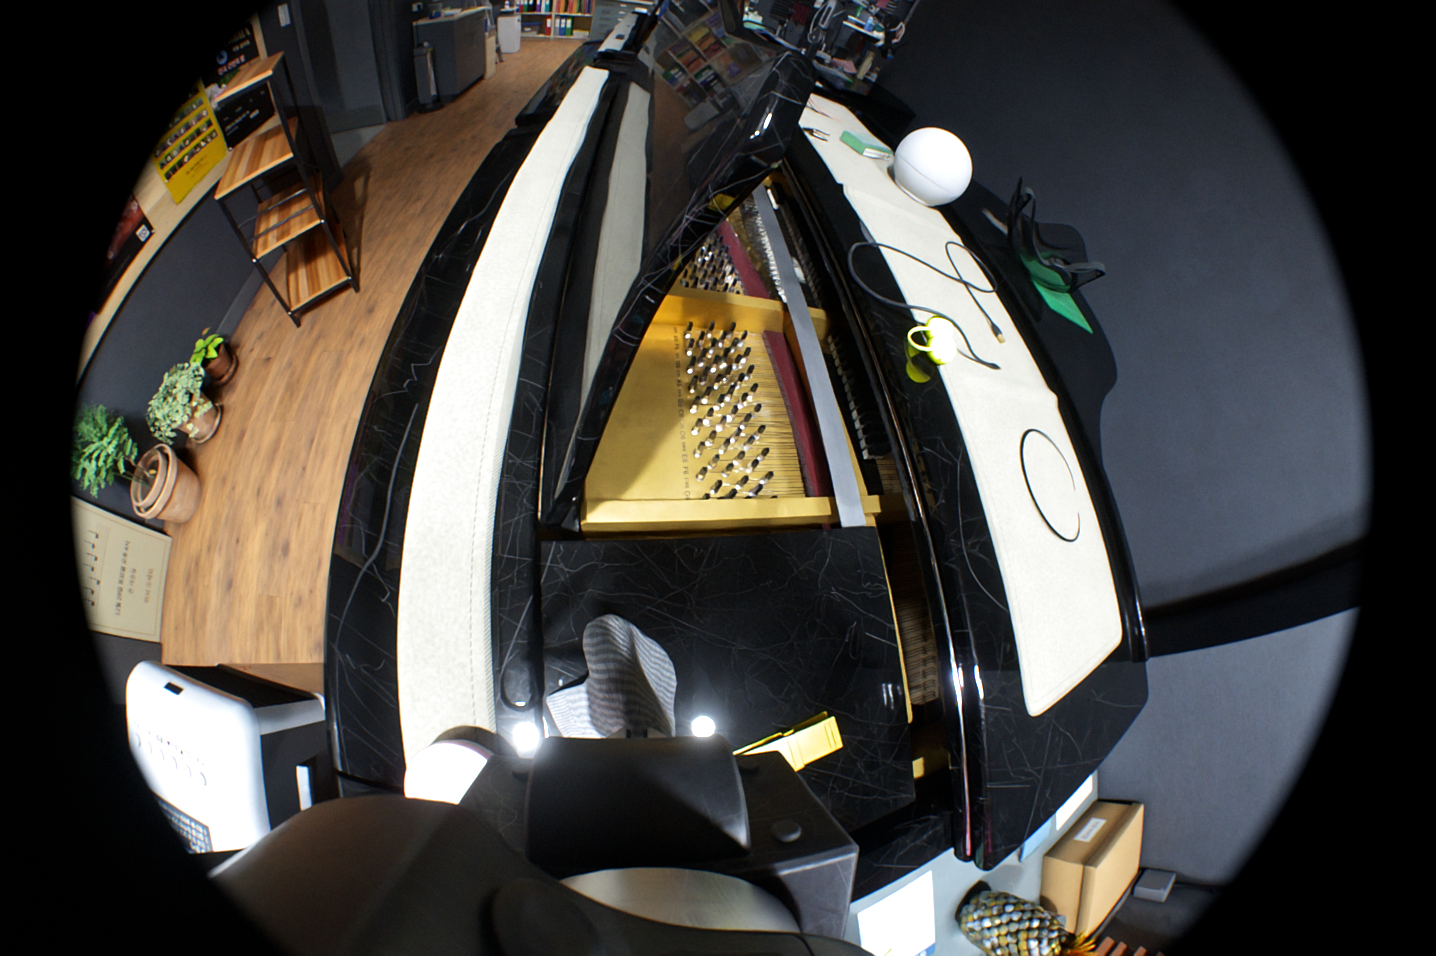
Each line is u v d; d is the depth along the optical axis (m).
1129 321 0.800
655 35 0.353
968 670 0.234
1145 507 0.788
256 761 0.191
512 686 0.190
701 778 0.064
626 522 0.309
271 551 0.788
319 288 1.074
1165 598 0.690
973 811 0.198
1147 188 0.610
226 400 0.847
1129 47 0.412
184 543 0.611
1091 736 0.235
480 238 0.566
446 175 1.663
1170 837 0.286
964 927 0.313
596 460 0.371
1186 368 0.636
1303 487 0.301
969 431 0.321
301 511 0.879
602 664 0.156
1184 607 0.624
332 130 1.565
